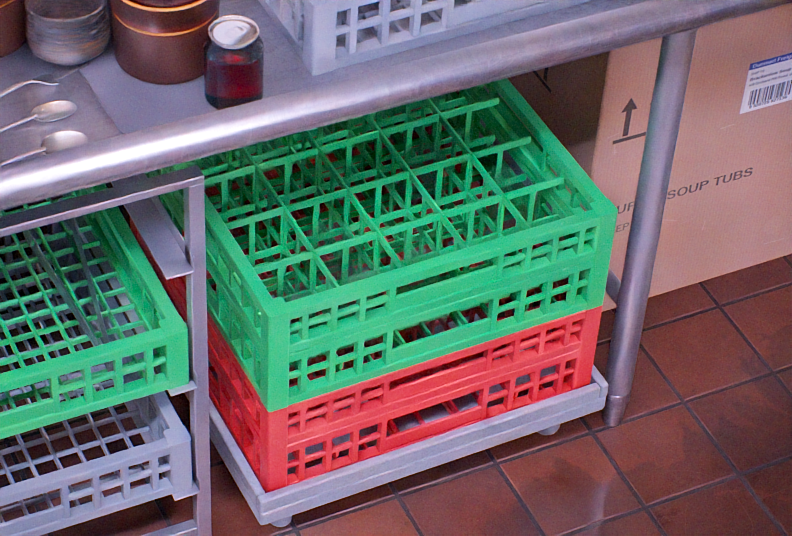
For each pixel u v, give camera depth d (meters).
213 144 2.283
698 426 3.251
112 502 2.853
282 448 2.884
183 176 2.512
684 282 3.458
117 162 2.244
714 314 3.426
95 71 2.433
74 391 2.996
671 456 3.205
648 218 2.931
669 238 3.362
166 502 3.095
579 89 3.135
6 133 2.352
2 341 2.772
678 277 3.442
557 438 3.219
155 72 2.398
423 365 2.903
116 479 2.832
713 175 3.304
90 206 2.469
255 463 2.960
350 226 2.961
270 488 2.931
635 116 3.131
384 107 2.366
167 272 2.597
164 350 2.701
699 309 3.432
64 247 3.164
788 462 3.207
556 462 3.185
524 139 3.003
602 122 3.108
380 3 2.436
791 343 3.387
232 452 2.972
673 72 2.752
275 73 2.449
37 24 2.381
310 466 2.992
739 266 3.494
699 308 3.433
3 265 2.870
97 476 2.799
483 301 2.869
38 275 2.862
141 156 2.253
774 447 3.227
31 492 2.761
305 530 3.071
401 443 3.005
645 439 3.227
